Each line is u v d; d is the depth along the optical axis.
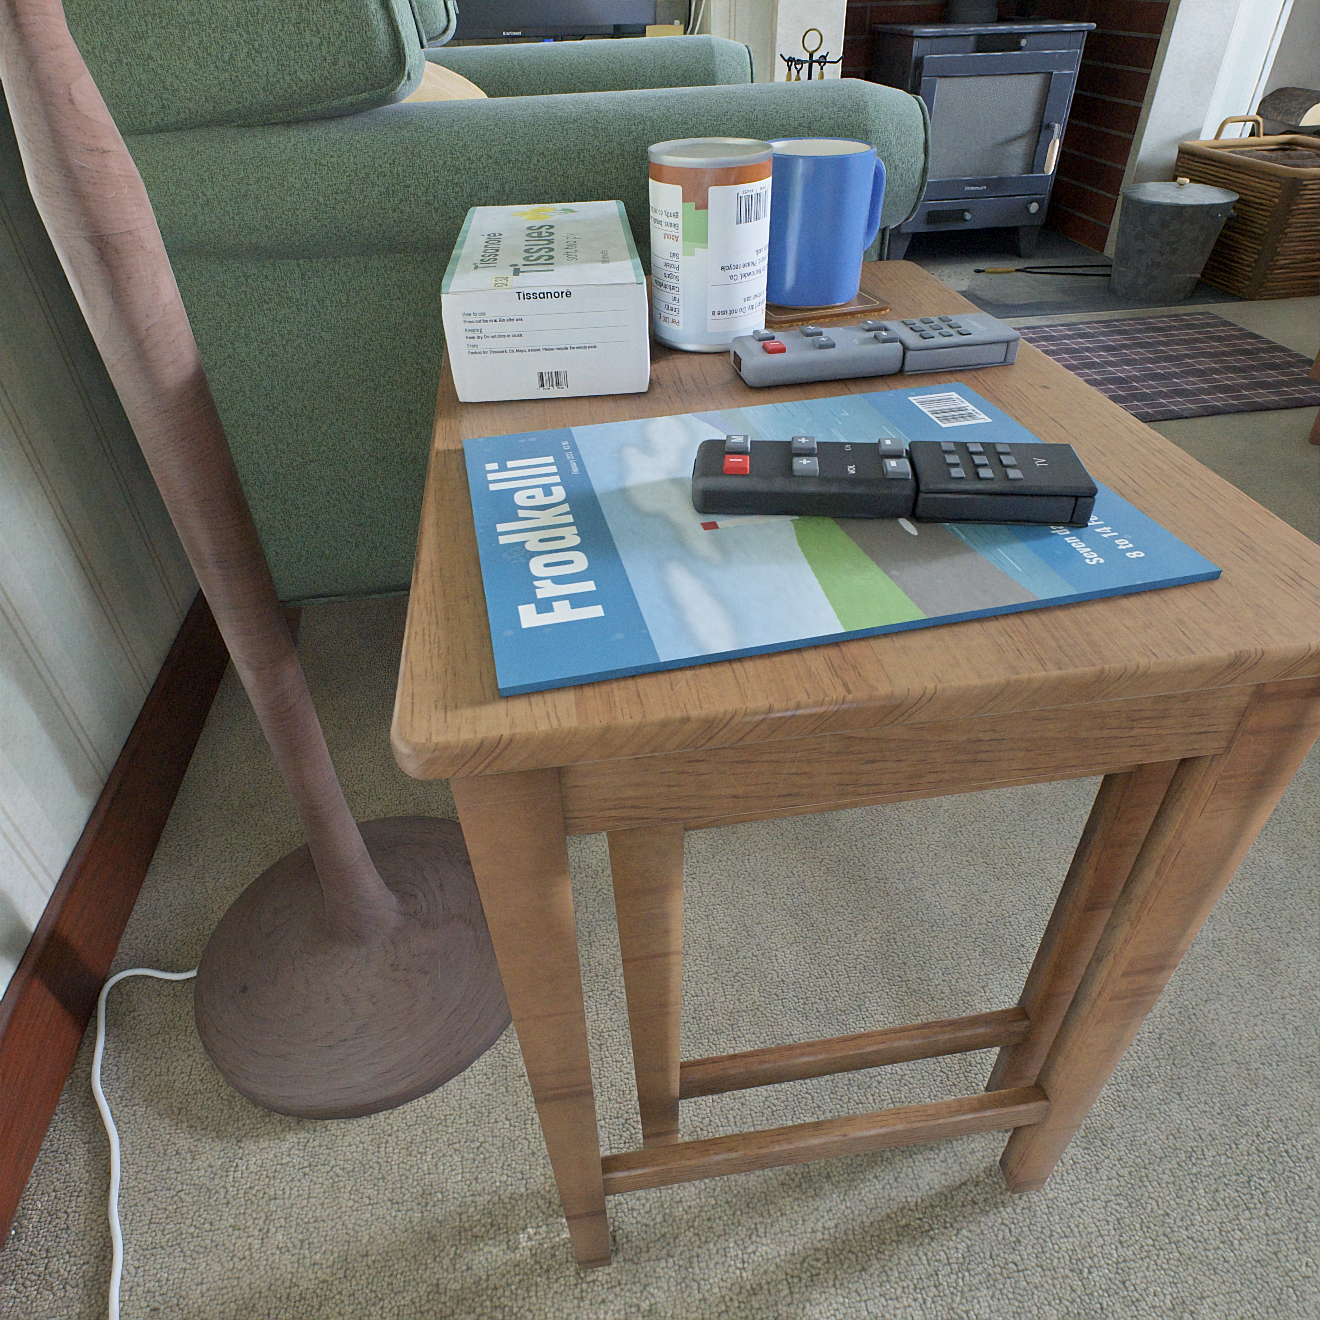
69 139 0.393
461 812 0.320
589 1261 0.596
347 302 0.757
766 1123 0.678
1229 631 0.326
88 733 0.828
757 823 0.914
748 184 0.516
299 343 0.772
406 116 0.696
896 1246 0.611
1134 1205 0.628
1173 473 0.425
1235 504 0.400
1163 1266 0.598
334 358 0.783
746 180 0.514
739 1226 0.623
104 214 0.411
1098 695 0.315
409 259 0.744
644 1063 0.547
